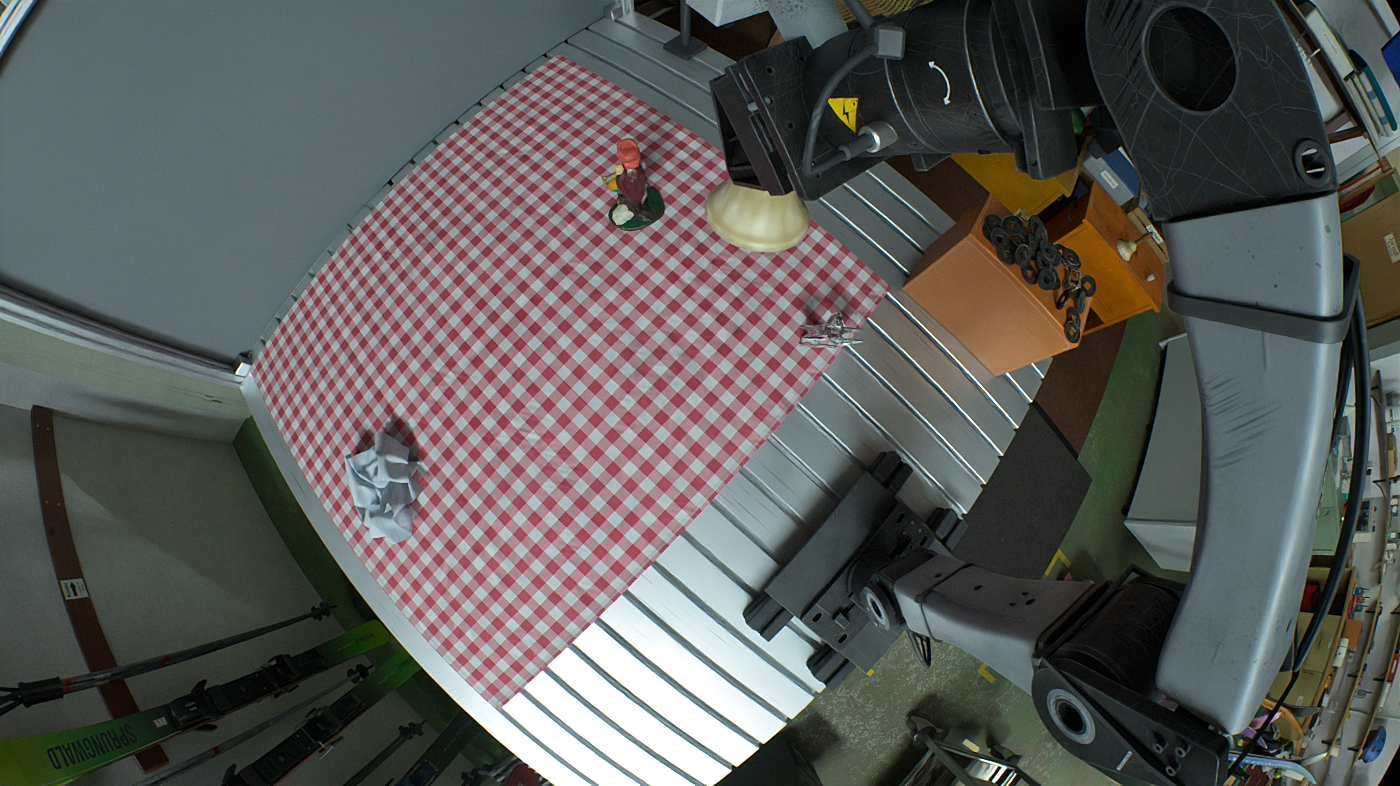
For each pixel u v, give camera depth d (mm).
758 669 511
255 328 573
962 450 560
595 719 496
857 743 1208
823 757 1201
